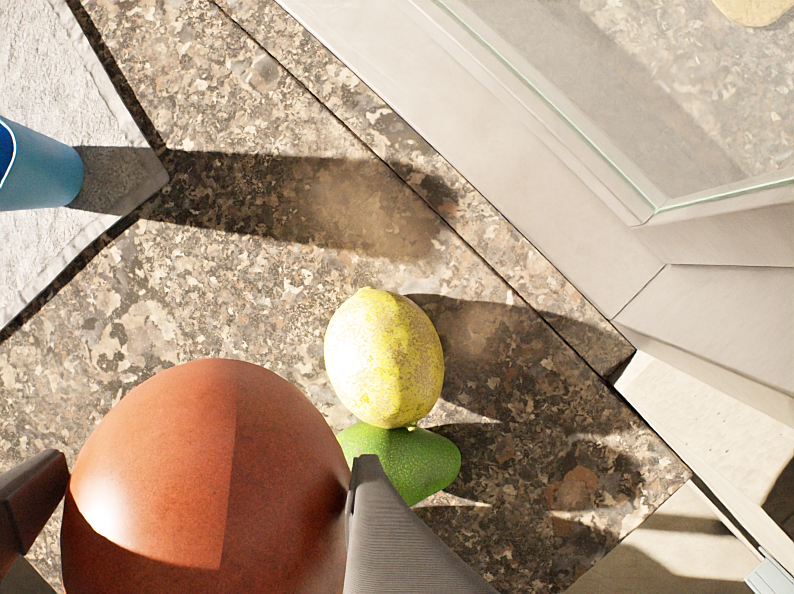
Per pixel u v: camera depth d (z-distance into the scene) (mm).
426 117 423
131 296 463
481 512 444
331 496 111
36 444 481
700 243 314
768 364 205
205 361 124
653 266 413
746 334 237
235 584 94
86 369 471
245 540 96
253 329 454
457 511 446
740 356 228
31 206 407
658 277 405
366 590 76
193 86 447
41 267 465
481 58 381
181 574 92
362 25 424
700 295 314
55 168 407
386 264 440
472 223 431
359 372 371
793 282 235
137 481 98
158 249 458
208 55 444
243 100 443
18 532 100
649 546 1374
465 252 433
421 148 432
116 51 452
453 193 431
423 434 408
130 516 95
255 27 439
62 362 473
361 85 433
